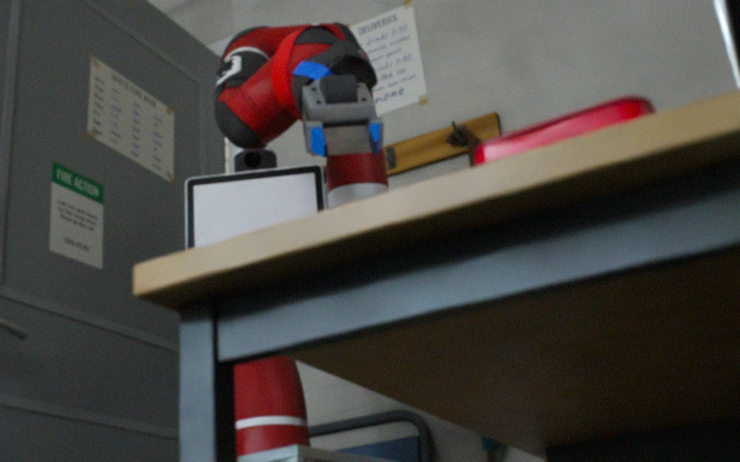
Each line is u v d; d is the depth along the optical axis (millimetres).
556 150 552
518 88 2200
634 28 2113
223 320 673
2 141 1805
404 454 1991
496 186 562
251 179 1688
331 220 609
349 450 2059
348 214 604
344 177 1532
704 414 1305
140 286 666
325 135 1045
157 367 2051
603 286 738
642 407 1218
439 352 878
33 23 1977
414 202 585
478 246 599
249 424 1479
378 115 2358
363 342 825
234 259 635
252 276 650
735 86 1963
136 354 1999
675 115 525
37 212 1843
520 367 960
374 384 974
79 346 1852
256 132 1222
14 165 1820
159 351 2071
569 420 1259
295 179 1682
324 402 2168
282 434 1473
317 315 638
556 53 2183
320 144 1010
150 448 1962
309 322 639
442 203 575
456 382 997
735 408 1283
